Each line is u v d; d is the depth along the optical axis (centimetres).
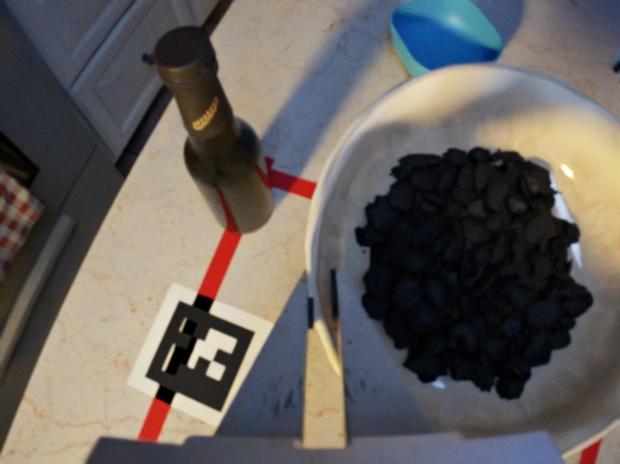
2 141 72.4
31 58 72.0
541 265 20.8
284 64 48.6
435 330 20.7
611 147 19.2
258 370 12.1
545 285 20.5
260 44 49.8
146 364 38.3
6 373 91.0
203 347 38.6
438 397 20.4
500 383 20.5
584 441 15.1
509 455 6.5
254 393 11.1
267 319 39.3
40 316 98.7
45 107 80.0
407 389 11.0
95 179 104.0
